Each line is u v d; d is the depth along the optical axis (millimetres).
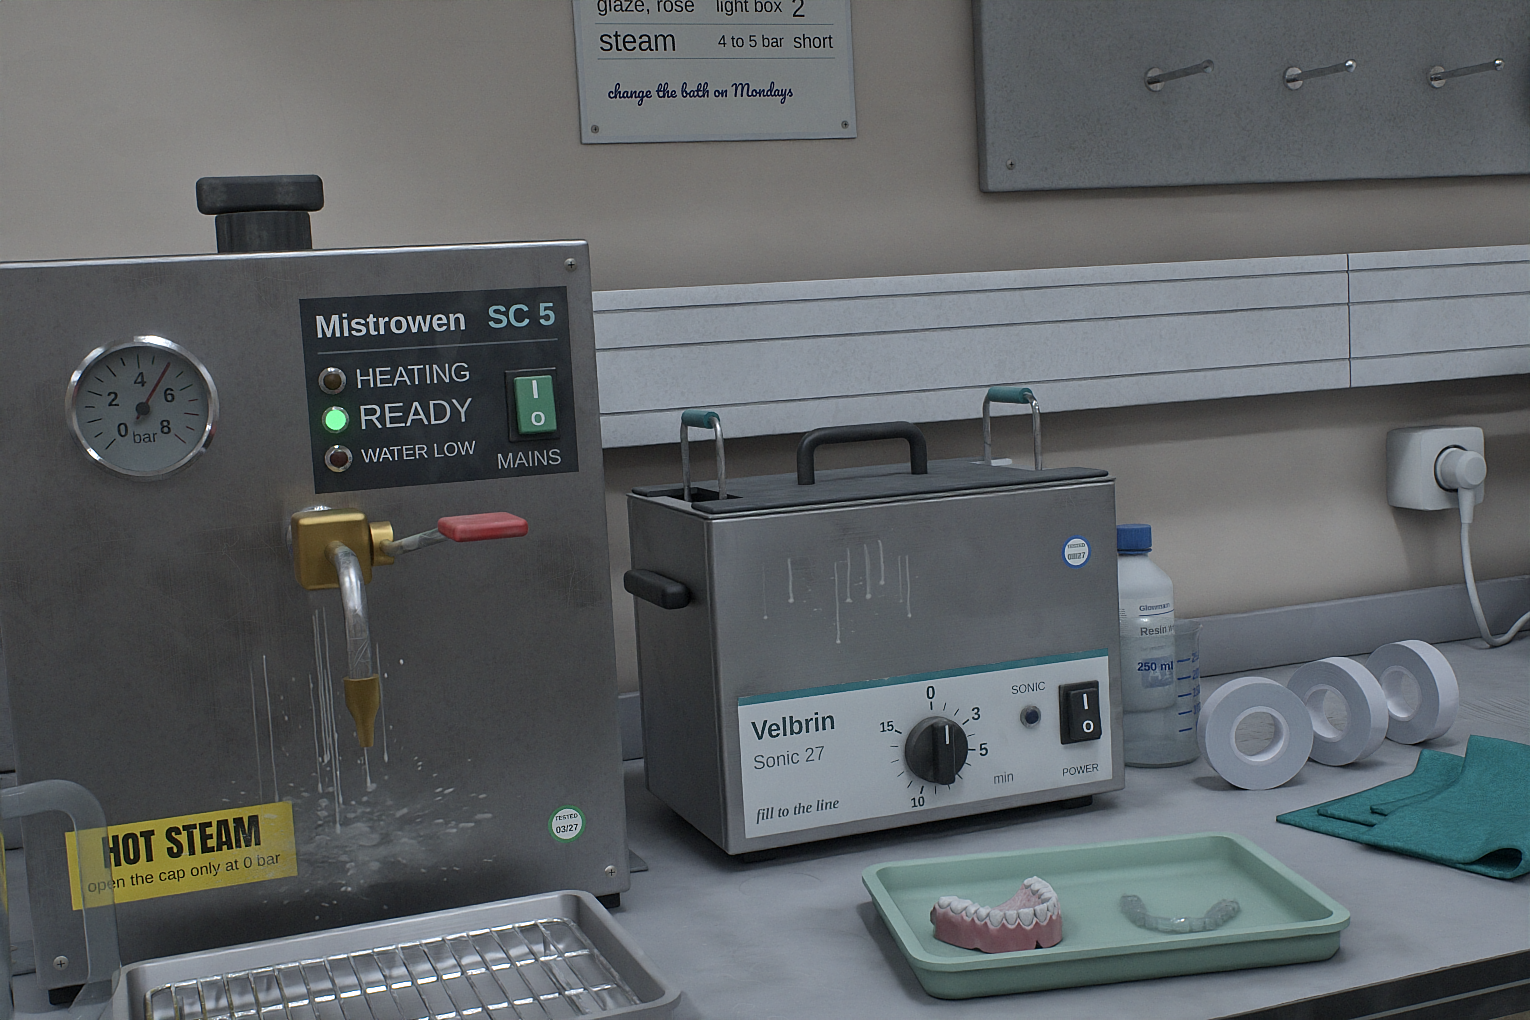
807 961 914
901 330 1354
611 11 1312
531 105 1301
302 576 859
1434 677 1240
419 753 952
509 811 972
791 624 1058
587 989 830
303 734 930
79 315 875
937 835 1116
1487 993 867
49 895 893
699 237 1354
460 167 1286
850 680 1075
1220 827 1100
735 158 1359
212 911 921
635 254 1337
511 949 934
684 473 1153
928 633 1090
